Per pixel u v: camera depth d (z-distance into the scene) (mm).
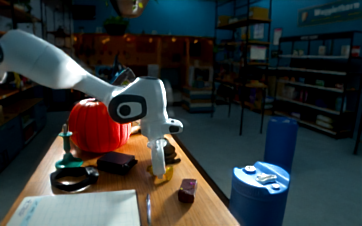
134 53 10399
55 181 672
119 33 3360
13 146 2848
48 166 814
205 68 8542
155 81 674
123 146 1038
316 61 4769
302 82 4742
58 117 5118
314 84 4584
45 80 572
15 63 537
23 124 3291
